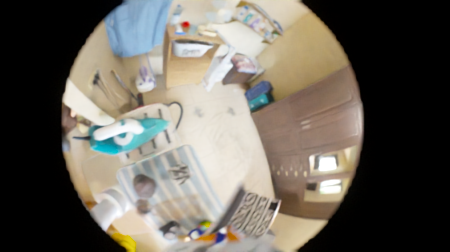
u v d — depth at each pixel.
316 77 0.835
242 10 0.504
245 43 1.257
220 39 0.763
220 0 0.312
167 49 0.681
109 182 0.191
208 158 1.302
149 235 0.496
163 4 0.198
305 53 0.803
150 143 0.316
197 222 0.274
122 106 0.672
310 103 0.804
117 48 0.305
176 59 0.841
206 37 0.666
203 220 0.288
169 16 0.461
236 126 1.671
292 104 1.063
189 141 1.254
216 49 0.892
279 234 0.783
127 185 0.213
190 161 0.356
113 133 0.151
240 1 0.390
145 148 0.302
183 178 0.302
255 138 1.816
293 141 1.177
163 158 0.314
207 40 0.673
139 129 0.229
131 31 0.270
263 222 0.112
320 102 0.659
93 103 0.214
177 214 0.259
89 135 0.100
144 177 0.215
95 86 0.214
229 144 1.510
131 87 1.037
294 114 1.078
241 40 1.166
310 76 0.939
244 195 0.148
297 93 0.939
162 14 0.273
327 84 0.484
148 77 1.030
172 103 1.242
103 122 0.388
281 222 1.141
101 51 0.178
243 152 1.592
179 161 0.337
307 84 1.058
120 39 0.259
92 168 0.153
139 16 0.191
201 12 0.535
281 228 0.940
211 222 0.267
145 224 0.193
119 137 0.197
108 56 0.295
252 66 1.481
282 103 1.205
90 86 0.170
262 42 1.223
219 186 1.245
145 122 0.252
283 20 0.591
